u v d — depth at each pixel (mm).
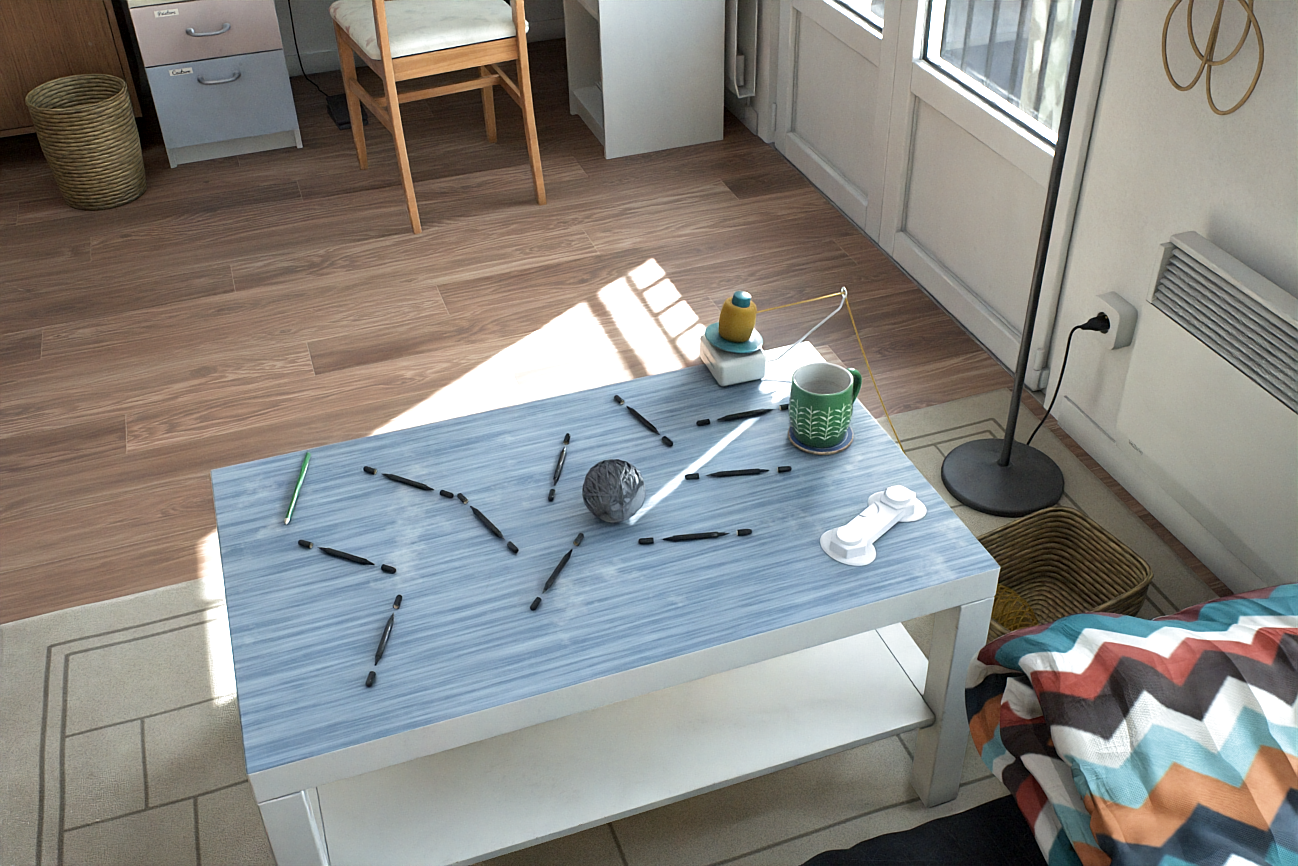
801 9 3278
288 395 2698
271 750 1357
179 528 2358
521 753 1678
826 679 1768
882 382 2682
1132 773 1225
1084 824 1236
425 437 1800
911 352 2771
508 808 1608
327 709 1401
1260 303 1872
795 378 1739
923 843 1305
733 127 3765
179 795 1866
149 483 2468
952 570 1554
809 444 1746
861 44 3013
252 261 3176
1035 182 2511
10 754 1935
